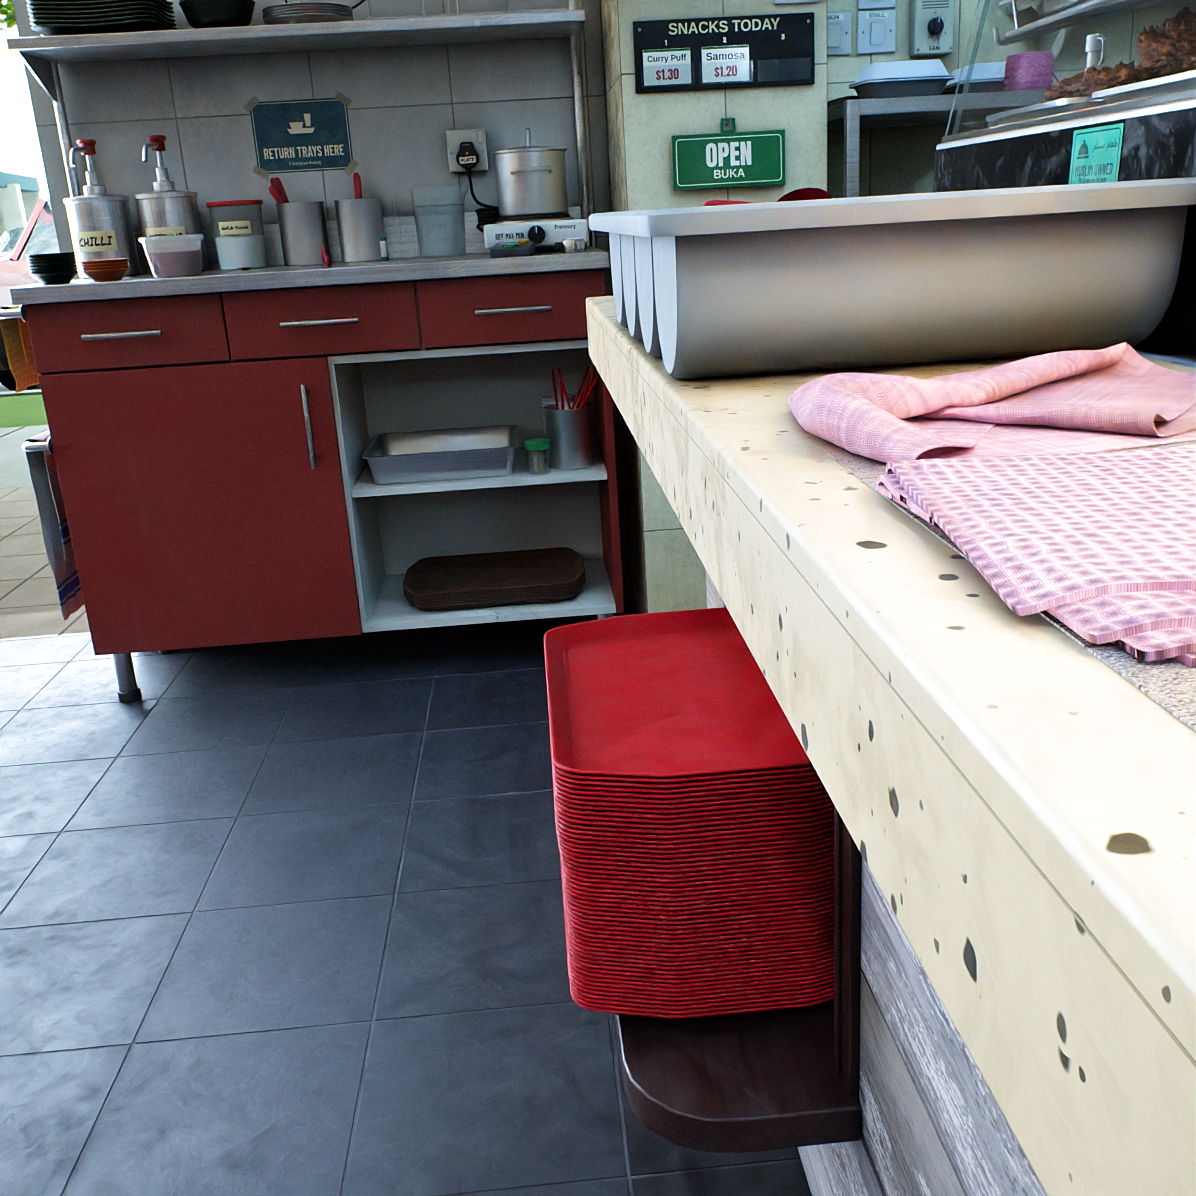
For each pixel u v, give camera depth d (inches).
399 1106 53.22
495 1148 50.49
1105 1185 7.41
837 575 13.16
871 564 13.34
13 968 65.12
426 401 110.42
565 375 110.67
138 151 102.84
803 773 38.29
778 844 39.13
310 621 99.72
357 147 104.07
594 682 47.57
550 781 83.04
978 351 27.93
